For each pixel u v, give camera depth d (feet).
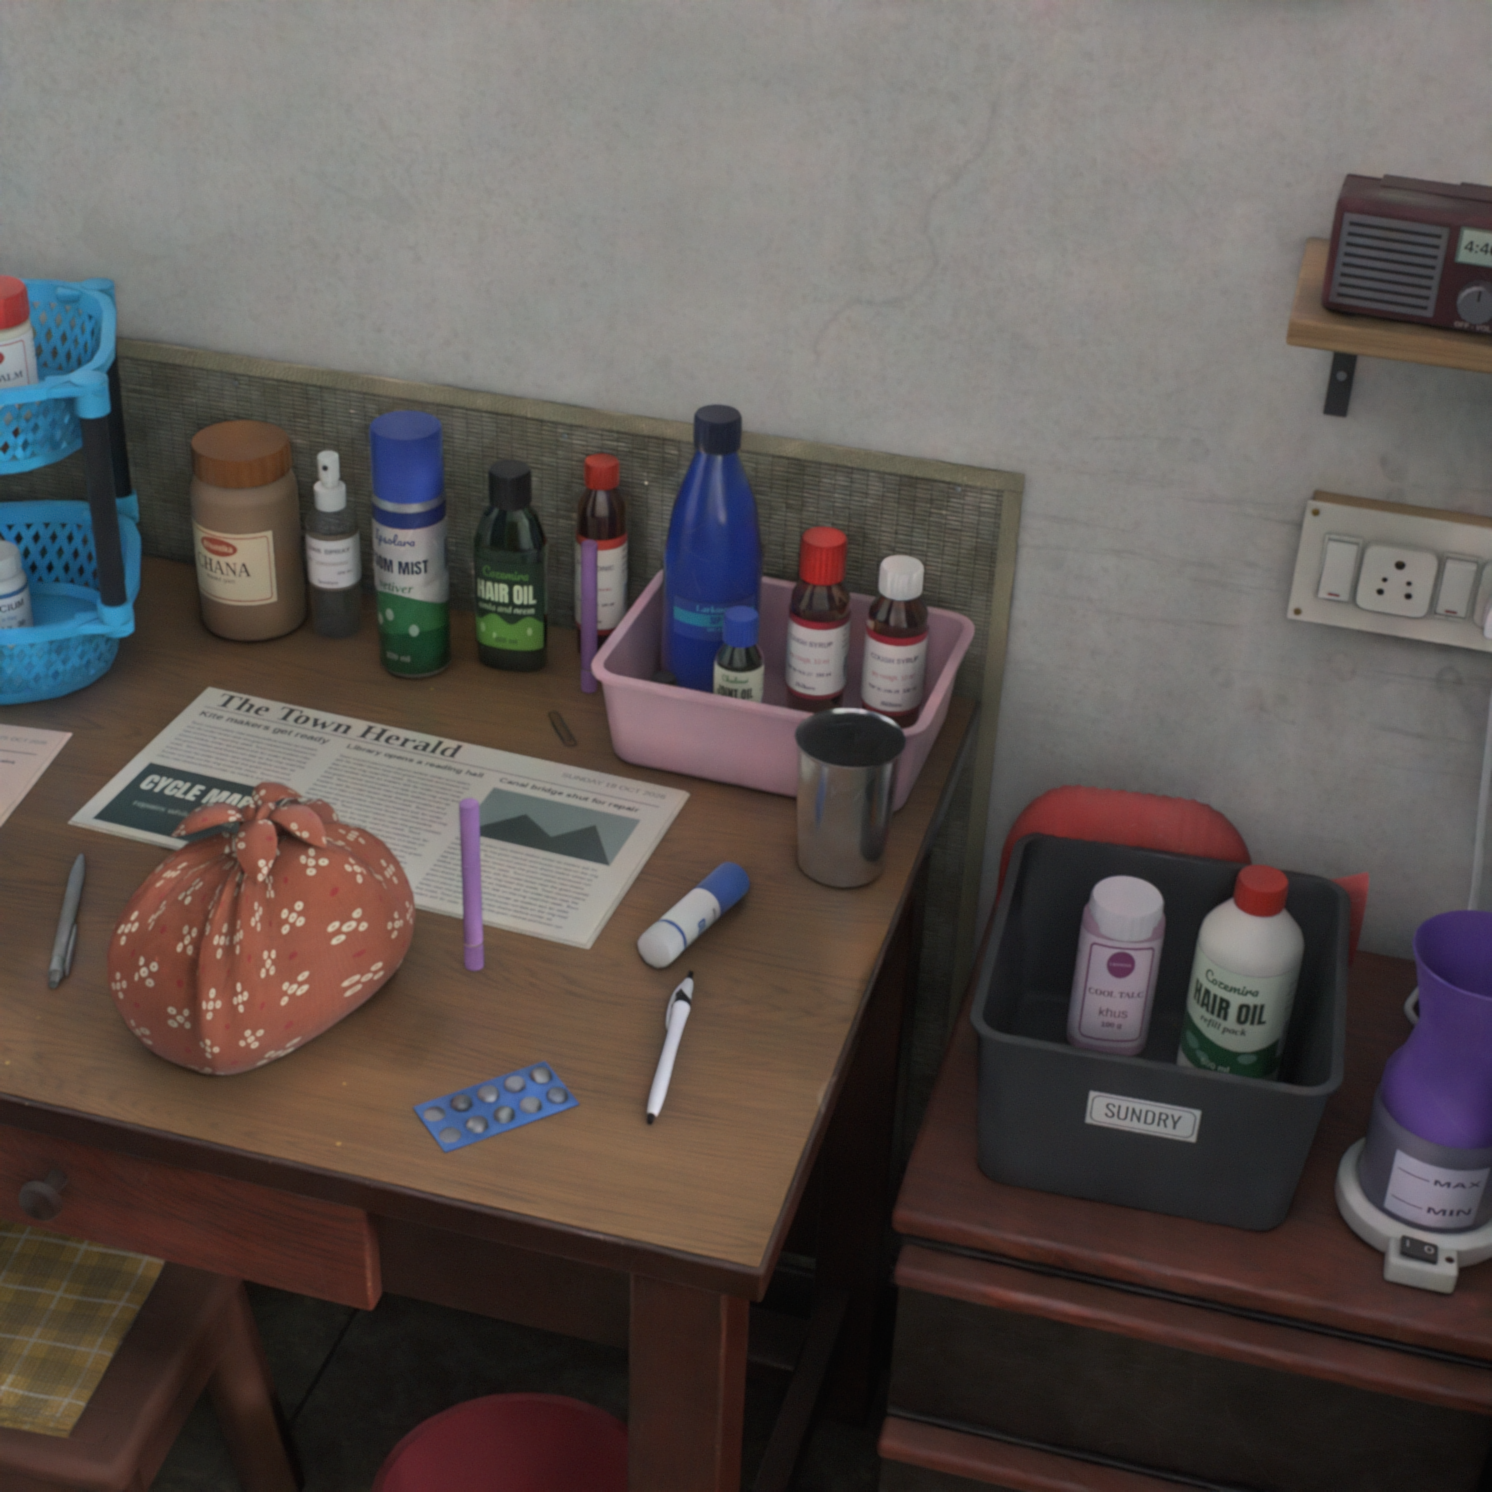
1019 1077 4.900
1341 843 5.822
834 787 4.965
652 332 5.619
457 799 5.340
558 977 4.822
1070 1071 4.856
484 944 4.906
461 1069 4.569
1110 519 5.544
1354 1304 4.841
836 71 5.170
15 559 5.729
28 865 5.082
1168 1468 5.247
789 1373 6.470
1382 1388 4.823
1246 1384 5.053
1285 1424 5.082
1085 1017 5.412
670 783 5.445
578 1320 4.505
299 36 5.472
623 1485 5.953
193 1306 5.952
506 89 5.401
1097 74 5.017
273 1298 7.312
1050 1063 4.856
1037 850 5.473
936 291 5.370
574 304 5.637
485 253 5.631
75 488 6.296
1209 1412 5.124
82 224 5.894
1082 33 4.981
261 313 5.885
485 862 5.137
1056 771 5.940
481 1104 4.481
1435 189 4.618
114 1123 4.408
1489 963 4.844
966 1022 5.577
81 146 5.780
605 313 5.627
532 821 5.277
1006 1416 5.300
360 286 5.770
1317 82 4.900
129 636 5.922
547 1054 4.616
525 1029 4.678
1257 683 5.659
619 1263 4.222
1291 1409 5.055
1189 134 5.029
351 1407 6.954
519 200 5.536
